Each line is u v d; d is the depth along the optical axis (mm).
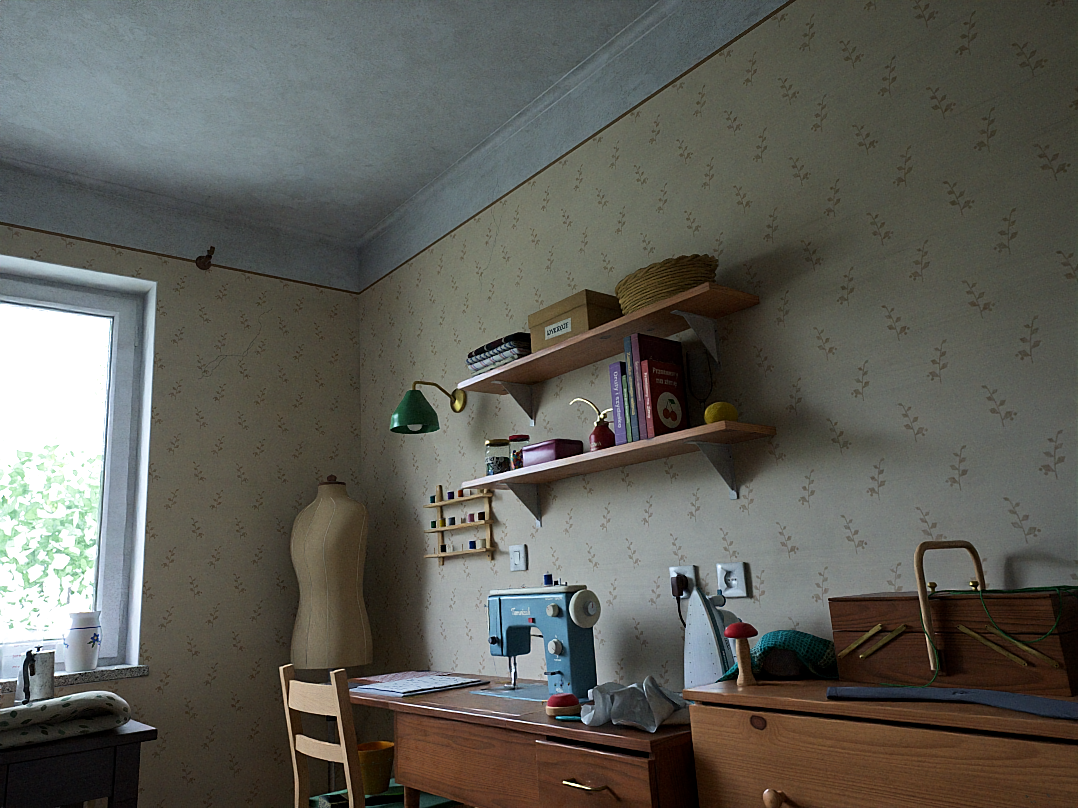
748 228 1949
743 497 1888
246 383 3186
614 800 1444
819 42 1844
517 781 1685
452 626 2780
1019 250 1471
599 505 2264
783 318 1848
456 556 2801
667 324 2015
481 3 2185
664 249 2160
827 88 1816
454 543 2818
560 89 2572
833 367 1738
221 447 3071
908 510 1583
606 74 2414
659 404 1927
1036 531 1408
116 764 1934
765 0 1976
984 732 1387
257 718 2948
